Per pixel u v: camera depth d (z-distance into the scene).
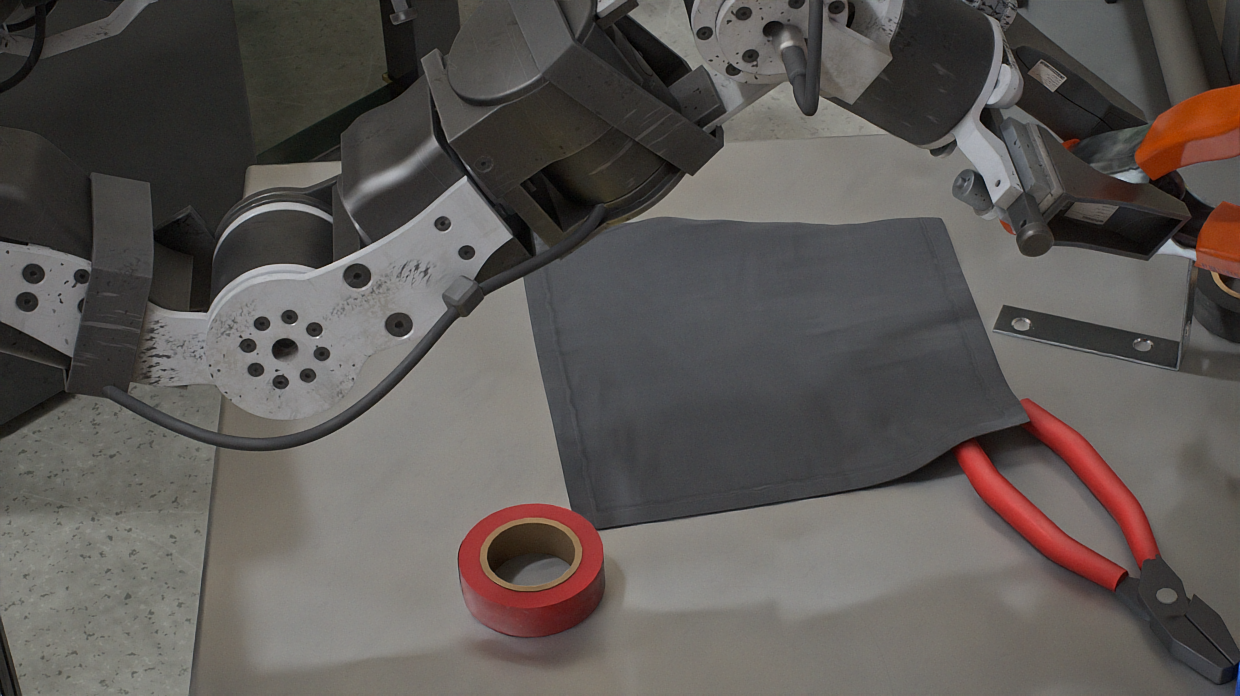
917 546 1.284
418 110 1.092
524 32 1.059
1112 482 1.289
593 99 1.053
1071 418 1.340
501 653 1.248
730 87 1.103
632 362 1.378
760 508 1.305
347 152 1.104
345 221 1.105
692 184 1.477
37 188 1.068
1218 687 1.217
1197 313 1.382
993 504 1.290
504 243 1.080
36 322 1.077
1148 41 1.918
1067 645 1.238
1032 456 1.323
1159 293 1.401
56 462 2.654
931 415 1.341
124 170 2.618
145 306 1.076
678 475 1.321
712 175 1.481
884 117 1.100
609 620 1.259
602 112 1.057
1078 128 1.184
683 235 1.427
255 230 1.115
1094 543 1.281
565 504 1.312
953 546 1.283
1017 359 1.371
